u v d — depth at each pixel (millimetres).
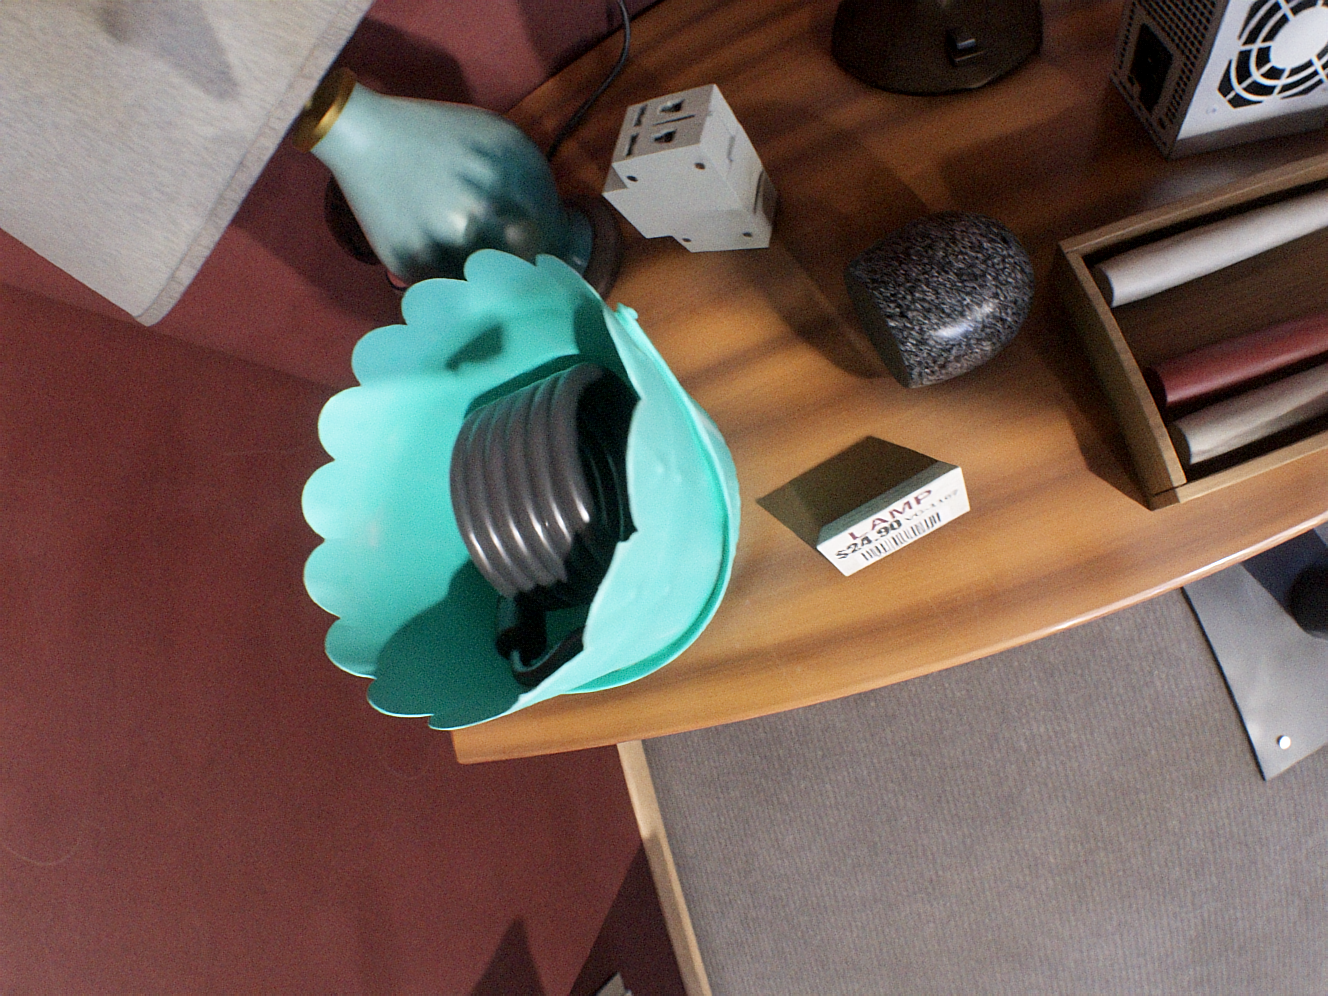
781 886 902
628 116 228
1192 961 531
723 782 993
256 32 94
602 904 814
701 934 954
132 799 350
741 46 308
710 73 316
